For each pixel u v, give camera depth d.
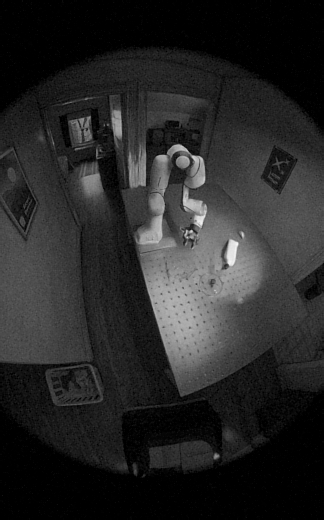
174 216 1.361
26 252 0.780
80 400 1.010
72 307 1.401
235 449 0.710
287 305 0.903
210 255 1.137
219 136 1.495
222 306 0.917
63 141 3.647
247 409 1.044
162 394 1.248
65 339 1.014
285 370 1.115
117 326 1.668
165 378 1.357
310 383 0.710
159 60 0.651
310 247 0.866
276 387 1.139
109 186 3.286
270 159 0.989
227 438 0.840
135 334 1.630
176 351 0.765
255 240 1.265
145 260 1.089
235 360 0.719
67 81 0.623
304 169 0.695
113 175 2.923
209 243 1.204
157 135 5.195
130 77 0.794
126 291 1.918
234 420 0.983
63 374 1.262
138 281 2.002
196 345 0.784
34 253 0.887
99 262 2.134
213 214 1.419
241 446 0.720
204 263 1.095
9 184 0.575
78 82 0.680
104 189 3.154
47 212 1.195
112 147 2.799
